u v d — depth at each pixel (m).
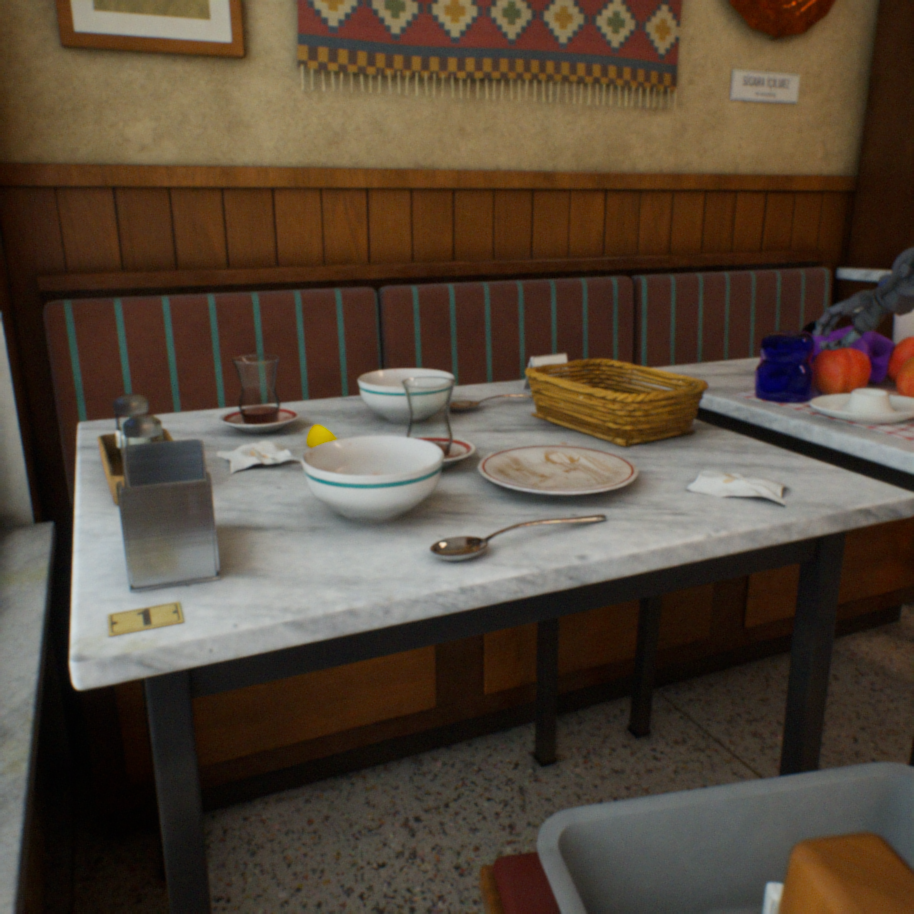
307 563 0.680
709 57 1.976
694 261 2.033
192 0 1.490
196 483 0.623
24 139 1.464
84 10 1.429
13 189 1.476
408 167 1.753
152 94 1.526
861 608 1.995
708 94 2.001
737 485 0.840
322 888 1.302
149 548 0.624
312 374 1.691
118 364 1.541
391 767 1.585
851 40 2.131
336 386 1.715
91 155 1.512
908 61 2.060
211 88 1.562
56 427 1.607
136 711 1.316
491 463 0.896
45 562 1.284
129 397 0.921
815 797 0.689
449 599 0.640
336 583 0.643
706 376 1.436
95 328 1.515
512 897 0.714
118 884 1.312
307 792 1.518
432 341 1.784
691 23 1.933
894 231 2.151
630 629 1.698
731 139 2.061
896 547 1.976
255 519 0.779
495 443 1.029
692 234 2.088
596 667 1.699
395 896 1.286
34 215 1.500
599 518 0.764
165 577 0.634
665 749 1.633
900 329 1.525
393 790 1.522
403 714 1.525
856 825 0.703
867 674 1.892
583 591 0.760
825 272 2.200
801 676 0.920
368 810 1.471
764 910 0.585
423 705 1.538
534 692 1.649
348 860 1.358
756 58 2.029
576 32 1.813
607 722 1.720
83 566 0.677
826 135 2.177
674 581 0.802
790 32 2.016
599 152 1.924
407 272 1.744
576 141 1.893
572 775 1.559
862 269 2.216
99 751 1.317
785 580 1.849
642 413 0.992
